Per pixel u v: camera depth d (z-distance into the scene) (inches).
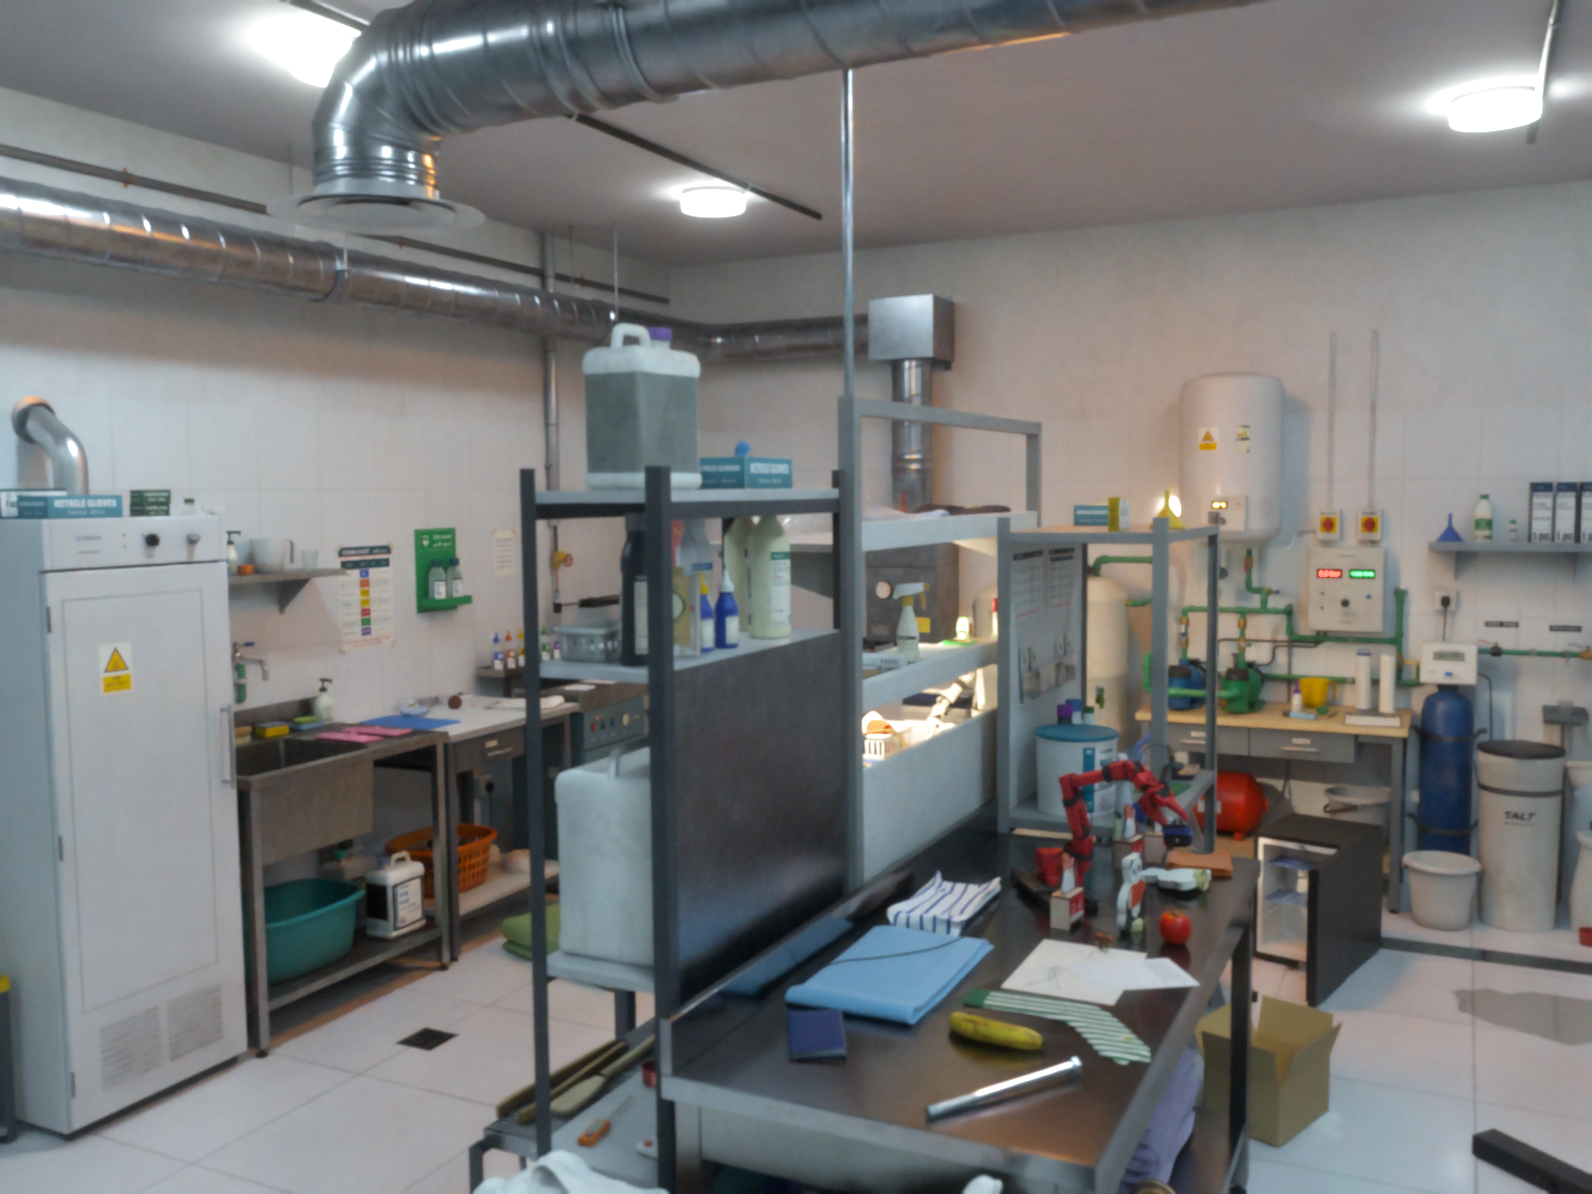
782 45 96.35
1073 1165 73.80
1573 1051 167.45
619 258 280.34
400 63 109.01
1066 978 101.22
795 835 106.11
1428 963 198.70
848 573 116.17
